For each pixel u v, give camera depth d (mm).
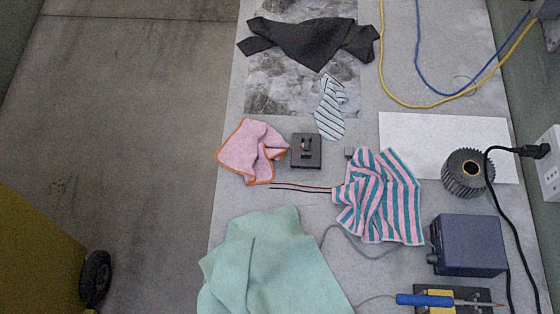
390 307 880
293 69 1157
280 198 992
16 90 2263
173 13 2491
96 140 2118
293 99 1114
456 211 971
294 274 910
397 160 1023
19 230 1244
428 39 1197
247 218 952
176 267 1831
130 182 2013
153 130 2139
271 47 1193
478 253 851
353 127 1074
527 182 995
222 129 2134
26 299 1312
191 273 1819
